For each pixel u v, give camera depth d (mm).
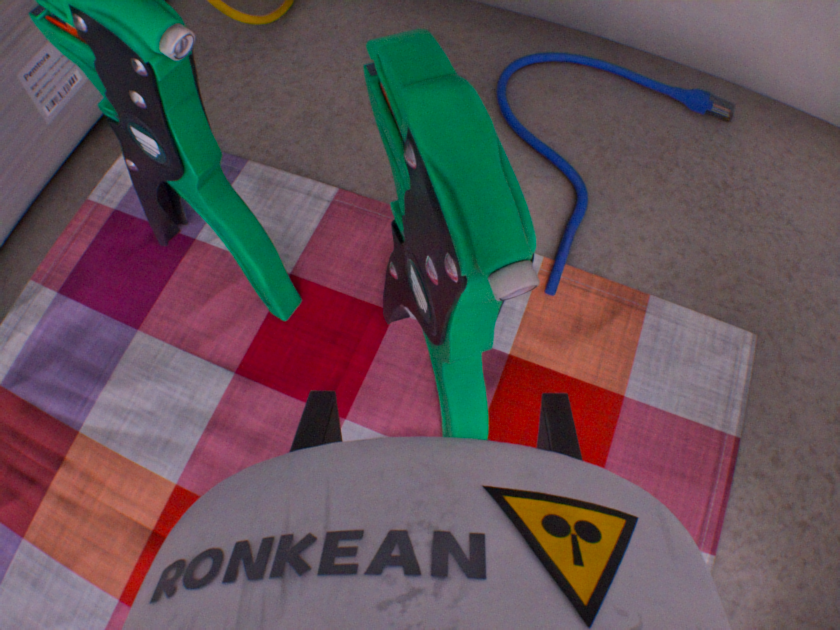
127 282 307
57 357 288
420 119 126
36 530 248
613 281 308
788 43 337
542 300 303
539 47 390
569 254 317
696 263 315
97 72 183
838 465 264
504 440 271
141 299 303
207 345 291
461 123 125
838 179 346
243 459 267
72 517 252
